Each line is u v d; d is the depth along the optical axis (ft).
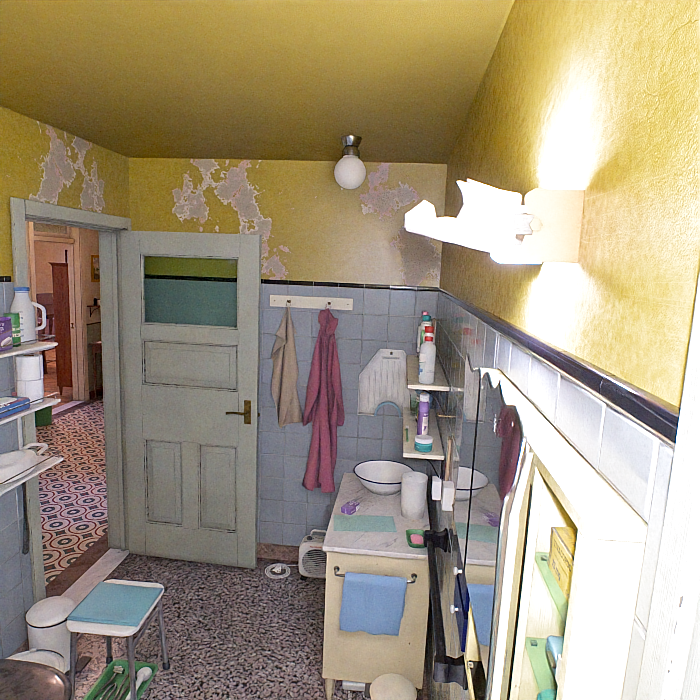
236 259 9.869
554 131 2.542
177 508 10.791
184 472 10.609
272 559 11.103
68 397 23.189
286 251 10.232
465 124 6.793
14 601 7.687
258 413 10.272
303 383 10.560
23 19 4.334
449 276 7.967
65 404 22.075
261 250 9.859
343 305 10.192
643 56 1.579
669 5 1.425
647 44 1.555
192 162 10.161
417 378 7.123
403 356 10.242
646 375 1.463
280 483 10.929
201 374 10.268
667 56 1.426
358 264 10.129
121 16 4.241
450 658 4.000
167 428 10.518
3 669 5.960
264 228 10.209
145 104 6.684
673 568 1.140
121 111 7.040
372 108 6.500
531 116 3.050
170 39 4.667
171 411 10.452
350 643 7.286
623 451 1.524
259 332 10.055
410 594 7.085
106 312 10.489
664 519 1.192
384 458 10.621
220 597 9.795
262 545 11.114
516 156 3.427
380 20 4.157
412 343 10.224
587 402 1.838
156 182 10.289
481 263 4.739
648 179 1.512
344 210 10.005
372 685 6.822
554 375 2.247
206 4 3.999
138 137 8.534
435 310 10.084
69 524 12.197
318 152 9.176
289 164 9.982
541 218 2.088
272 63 5.156
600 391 1.677
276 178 10.045
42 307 36.007
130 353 10.391
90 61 5.253
